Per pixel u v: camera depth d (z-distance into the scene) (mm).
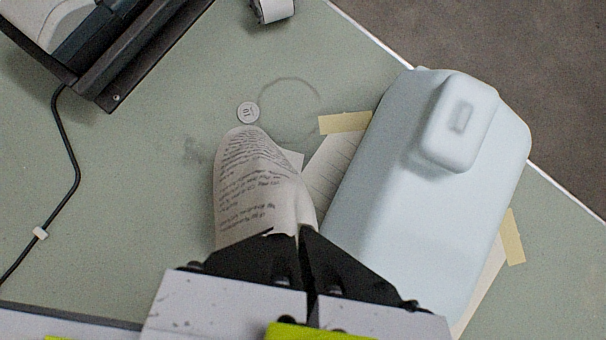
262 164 232
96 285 370
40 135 383
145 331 99
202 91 399
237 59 406
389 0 1246
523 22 1268
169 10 353
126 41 336
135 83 390
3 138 381
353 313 121
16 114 384
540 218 407
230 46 407
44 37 277
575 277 402
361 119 406
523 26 1267
